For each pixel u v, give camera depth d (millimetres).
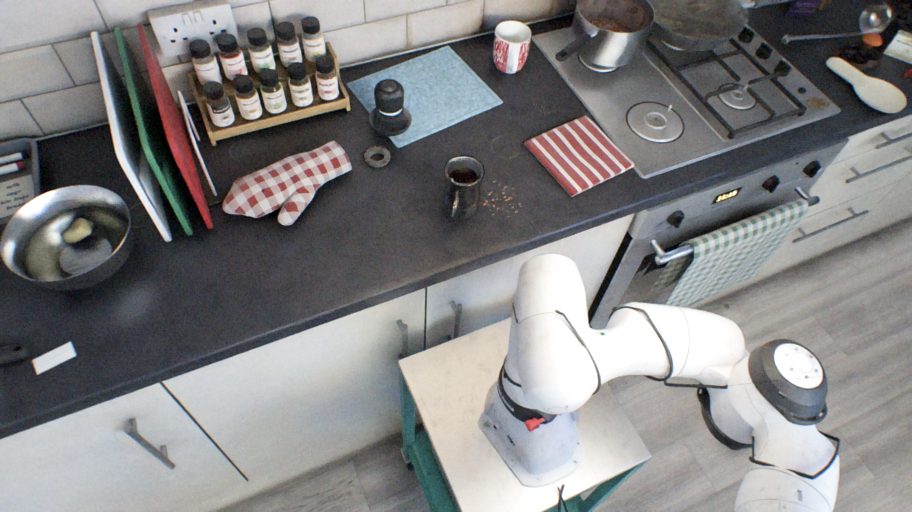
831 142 1458
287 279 1114
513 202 1250
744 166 1355
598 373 869
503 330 1307
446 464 1143
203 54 1186
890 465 1930
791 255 2168
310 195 1184
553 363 853
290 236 1167
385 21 1399
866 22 1662
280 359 1184
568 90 1451
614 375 906
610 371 890
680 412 1983
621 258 1498
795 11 1672
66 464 1149
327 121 1343
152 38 1198
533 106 1413
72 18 1106
